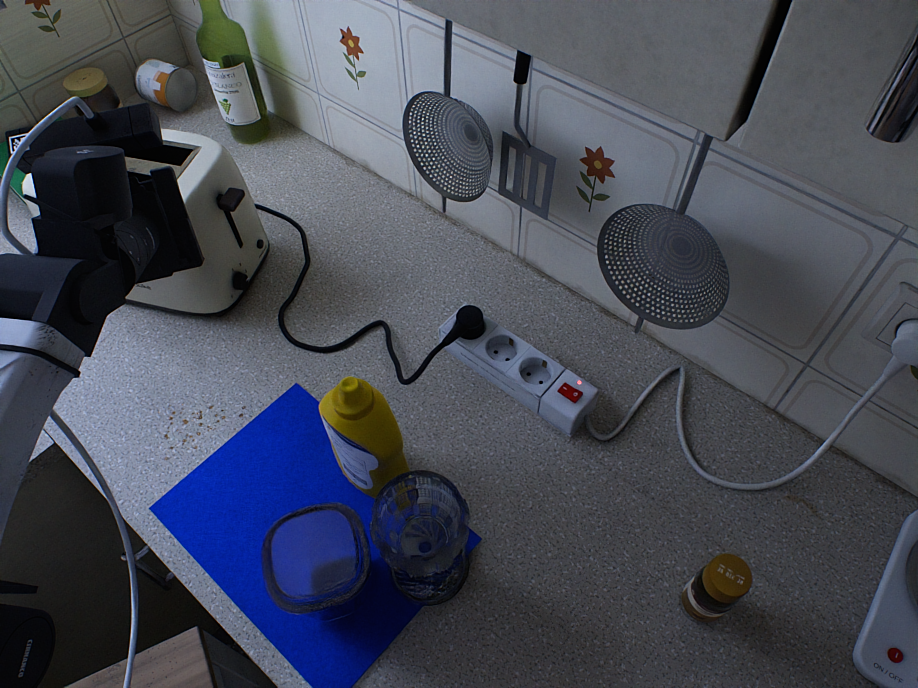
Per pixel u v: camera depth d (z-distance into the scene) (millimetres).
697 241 720
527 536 724
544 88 723
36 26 1020
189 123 1155
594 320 894
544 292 923
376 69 895
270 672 647
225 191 818
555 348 868
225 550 714
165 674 681
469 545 715
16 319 447
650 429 798
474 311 821
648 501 745
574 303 911
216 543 719
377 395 646
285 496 749
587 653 654
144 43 1172
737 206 656
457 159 845
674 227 695
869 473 761
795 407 784
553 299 915
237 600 683
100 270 490
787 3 213
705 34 225
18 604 900
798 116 222
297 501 746
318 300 919
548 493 753
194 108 1180
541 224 879
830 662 645
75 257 507
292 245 980
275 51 1033
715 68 231
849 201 574
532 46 278
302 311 908
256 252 918
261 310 910
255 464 773
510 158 834
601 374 844
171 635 1279
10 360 433
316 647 657
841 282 632
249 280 915
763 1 205
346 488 754
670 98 251
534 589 691
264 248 939
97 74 1065
